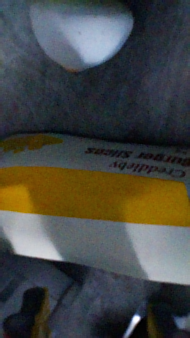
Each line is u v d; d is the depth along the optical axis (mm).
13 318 231
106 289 486
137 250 357
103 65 382
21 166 374
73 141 395
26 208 384
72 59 323
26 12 389
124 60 373
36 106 424
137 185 335
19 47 405
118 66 377
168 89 368
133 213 344
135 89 379
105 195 348
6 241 413
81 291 501
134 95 382
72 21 303
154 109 380
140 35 359
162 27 350
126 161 350
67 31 307
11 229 403
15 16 394
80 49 314
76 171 352
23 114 434
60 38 311
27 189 375
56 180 362
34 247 402
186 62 354
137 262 363
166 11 344
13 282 526
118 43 323
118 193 343
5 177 382
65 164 361
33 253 407
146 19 352
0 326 417
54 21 307
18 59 411
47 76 407
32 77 413
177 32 347
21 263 476
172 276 359
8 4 392
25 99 426
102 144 386
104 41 313
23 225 394
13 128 445
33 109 427
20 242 405
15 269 469
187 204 327
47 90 412
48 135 411
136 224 347
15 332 223
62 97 409
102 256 375
